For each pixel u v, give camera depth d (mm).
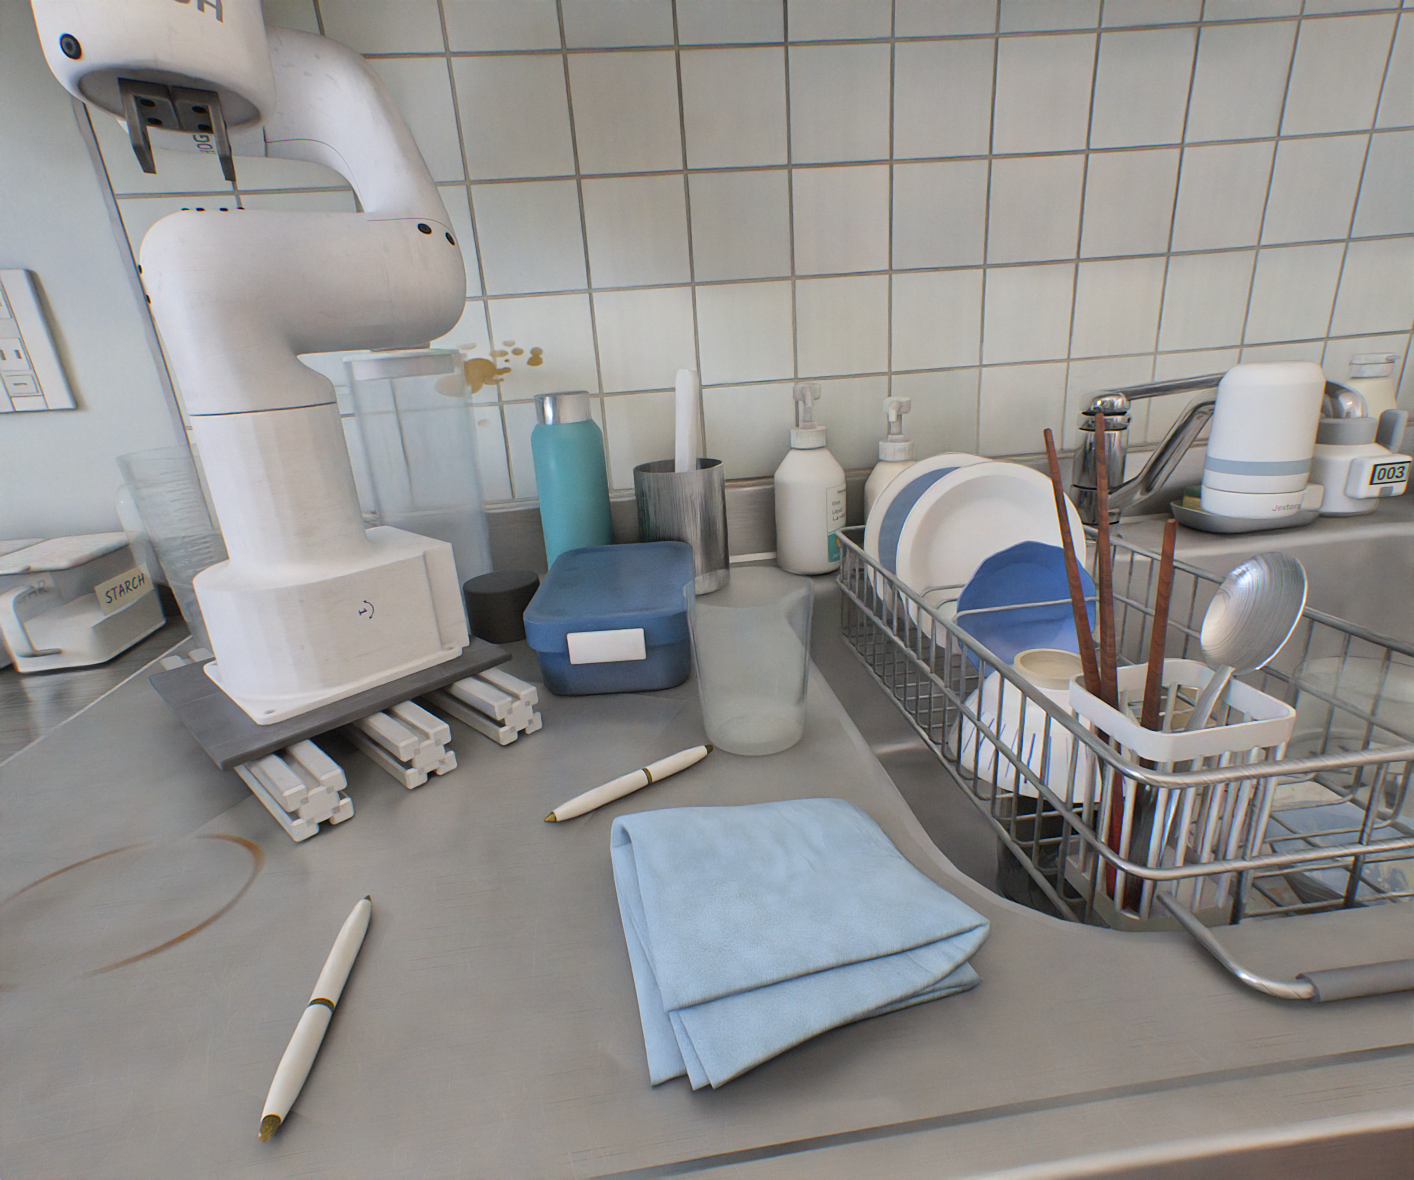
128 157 641
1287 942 278
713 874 299
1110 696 321
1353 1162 219
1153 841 306
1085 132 726
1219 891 323
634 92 669
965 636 418
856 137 702
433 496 759
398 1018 272
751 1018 241
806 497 709
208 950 311
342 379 714
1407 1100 221
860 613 717
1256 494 487
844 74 685
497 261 698
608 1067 248
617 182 690
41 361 676
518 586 616
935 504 581
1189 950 277
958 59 692
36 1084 259
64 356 682
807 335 754
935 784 699
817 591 703
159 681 497
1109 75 712
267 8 620
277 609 429
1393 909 292
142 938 321
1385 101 752
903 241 737
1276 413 469
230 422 416
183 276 391
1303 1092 224
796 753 427
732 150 693
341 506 460
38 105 625
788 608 668
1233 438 488
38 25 278
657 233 708
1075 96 715
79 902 346
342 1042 264
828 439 789
